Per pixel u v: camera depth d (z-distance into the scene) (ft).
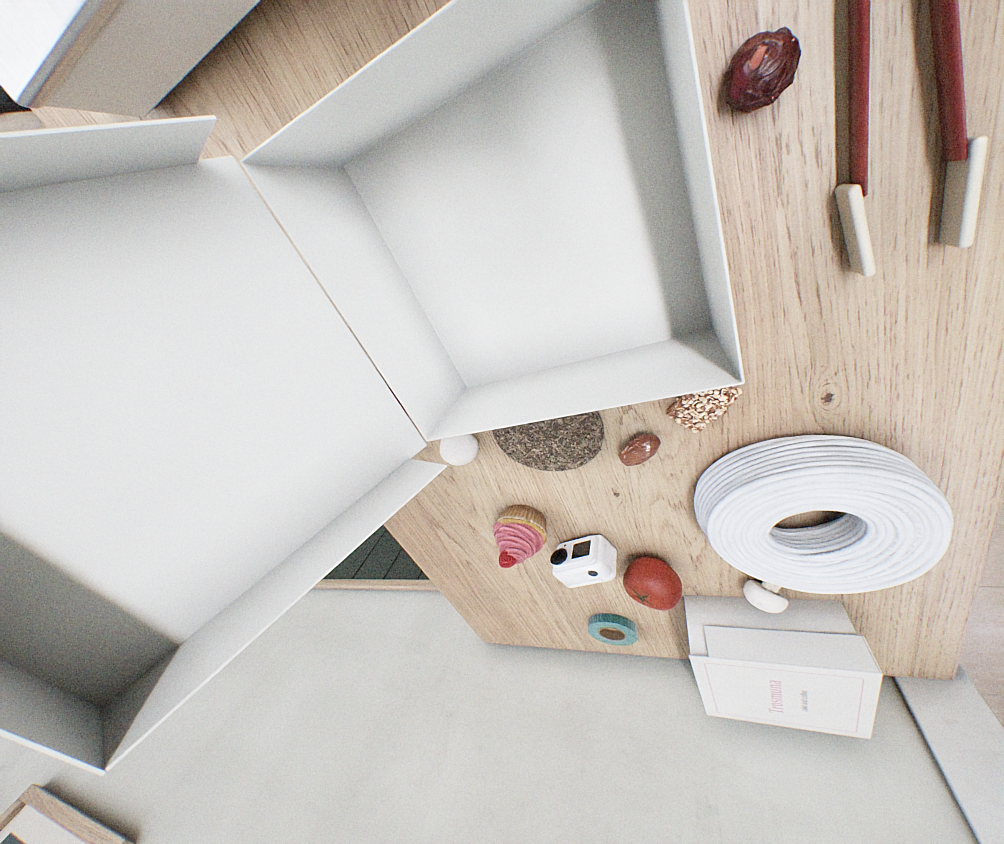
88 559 0.595
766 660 1.340
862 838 1.329
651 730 1.794
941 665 1.502
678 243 0.876
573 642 2.148
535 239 0.948
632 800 1.617
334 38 0.824
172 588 0.667
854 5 0.605
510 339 1.126
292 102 0.916
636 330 1.017
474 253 1.005
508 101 0.803
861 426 1.030
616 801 1.632
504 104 0.807
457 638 2.597
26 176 0.514
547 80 0.768
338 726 2.371
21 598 0.549
